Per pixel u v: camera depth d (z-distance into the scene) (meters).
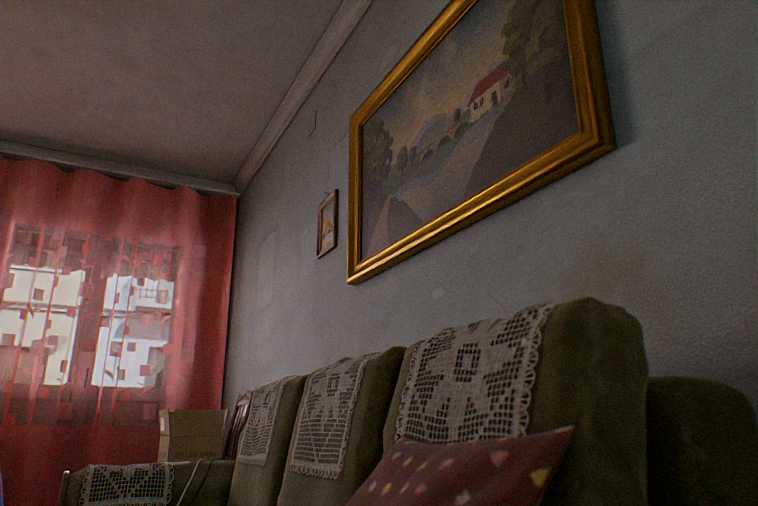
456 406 0.846
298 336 2.656
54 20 2.613
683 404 0.691
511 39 1.437
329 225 2.477
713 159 0.909
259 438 1.717
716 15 0.940
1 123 3.492
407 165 1.864
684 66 0.982
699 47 0.961
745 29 0.891
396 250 1.801
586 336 0.685
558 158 1.184
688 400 0.692
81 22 2.626
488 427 0.759
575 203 1.169
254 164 3.956
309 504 1.231
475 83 1.560
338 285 2.292
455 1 1.676
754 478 0.689
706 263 0.895
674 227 0.955
